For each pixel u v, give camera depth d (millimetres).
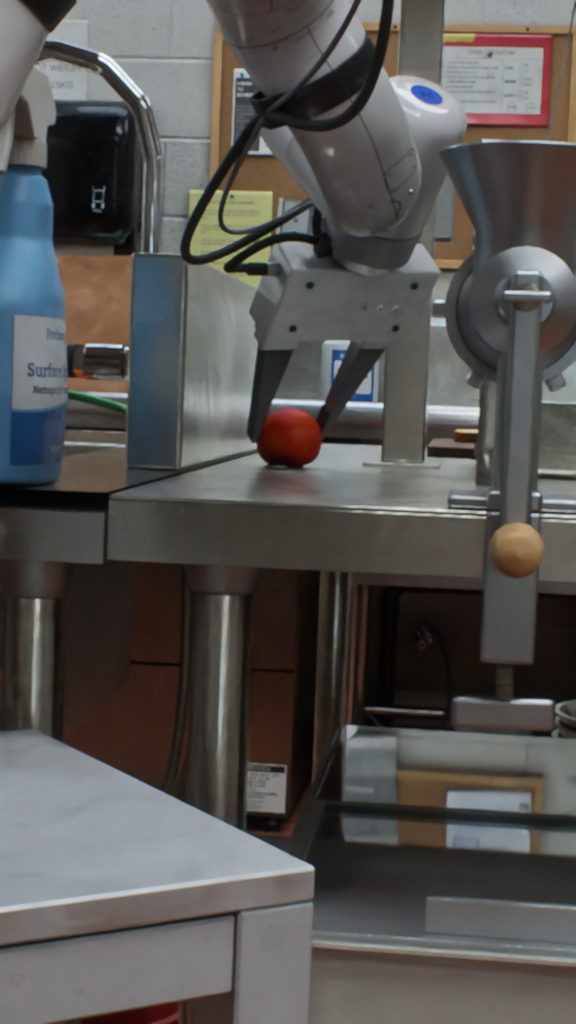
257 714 3667
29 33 808
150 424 1344
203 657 1105
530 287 954
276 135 1223
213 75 4347
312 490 1161
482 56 4272
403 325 1401
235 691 1107
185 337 1339
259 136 4350
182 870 744
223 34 1106
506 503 968
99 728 3708
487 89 4278
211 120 4356
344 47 1103
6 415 1065
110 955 711
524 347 961
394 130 1139
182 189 4392
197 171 4384
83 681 1614
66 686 1546
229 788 1111
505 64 4267
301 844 1259
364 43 1106
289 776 3669
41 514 1062
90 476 1221
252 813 3684
